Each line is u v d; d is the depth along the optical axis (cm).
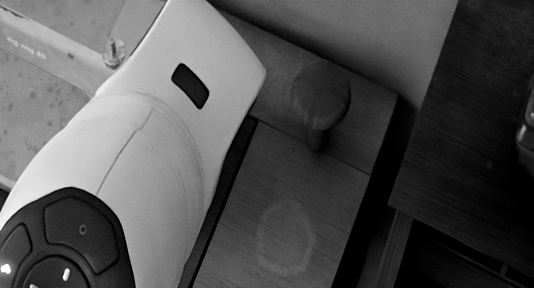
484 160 86.3
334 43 124.6
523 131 79.4
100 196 41.7
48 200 41.4
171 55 52.7
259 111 122.9
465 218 84.8
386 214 147.9
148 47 52.7
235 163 121.0
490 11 91.0
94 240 41.2
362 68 125.4
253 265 116.5
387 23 116.7
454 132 87.5
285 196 118.9
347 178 118.8
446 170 86.4
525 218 84.2
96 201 41.6
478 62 89.5
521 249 83.4
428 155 87.0
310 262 115.8
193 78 52.6
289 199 118.7
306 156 120.3
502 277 99.1
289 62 124.7
